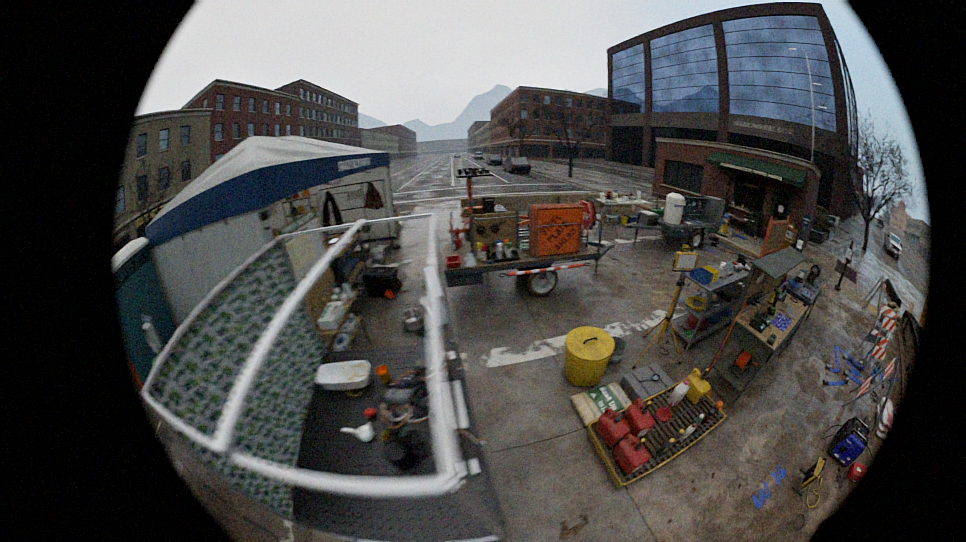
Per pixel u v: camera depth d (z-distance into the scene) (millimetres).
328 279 2287
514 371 2554
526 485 1380
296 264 1656
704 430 1472
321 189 4811
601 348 2237
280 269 1104
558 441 1763
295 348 1104
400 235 6628
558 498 1260
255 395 596
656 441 1609
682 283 2251
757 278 1774
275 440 579
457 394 1312
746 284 1727
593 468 1485
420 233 6769
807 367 1678
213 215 955
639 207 10327
